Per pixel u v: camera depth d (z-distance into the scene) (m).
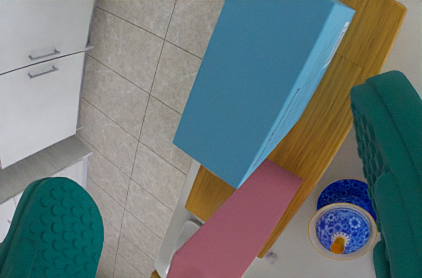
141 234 2.094
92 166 2.123
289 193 0.335
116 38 1.589
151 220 1.966
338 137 0.325
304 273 0.525
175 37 1.395
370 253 0.439
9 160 1.517
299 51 0.162
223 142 0.210
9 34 1.136
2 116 1.336
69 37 1.482
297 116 0.303
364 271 0.454
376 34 0.265
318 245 0.401
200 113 0.212
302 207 0.483
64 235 0.073
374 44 0.270
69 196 0.080
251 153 0.201
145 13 1.435
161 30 1.421
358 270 0.460
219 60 0.190
